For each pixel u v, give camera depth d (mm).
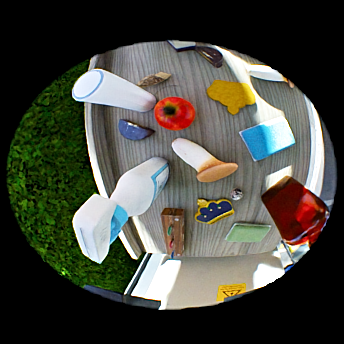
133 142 288
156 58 199
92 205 109
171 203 327
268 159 246
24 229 487
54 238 777
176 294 339
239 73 185
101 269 1148
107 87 107
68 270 698
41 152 745
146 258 1041
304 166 228
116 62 212
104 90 107
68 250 832
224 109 229
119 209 144
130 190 170
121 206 153
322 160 840
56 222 826
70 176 1024
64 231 792
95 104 239
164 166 253
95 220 97
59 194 873
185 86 223
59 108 793
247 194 284
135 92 159
